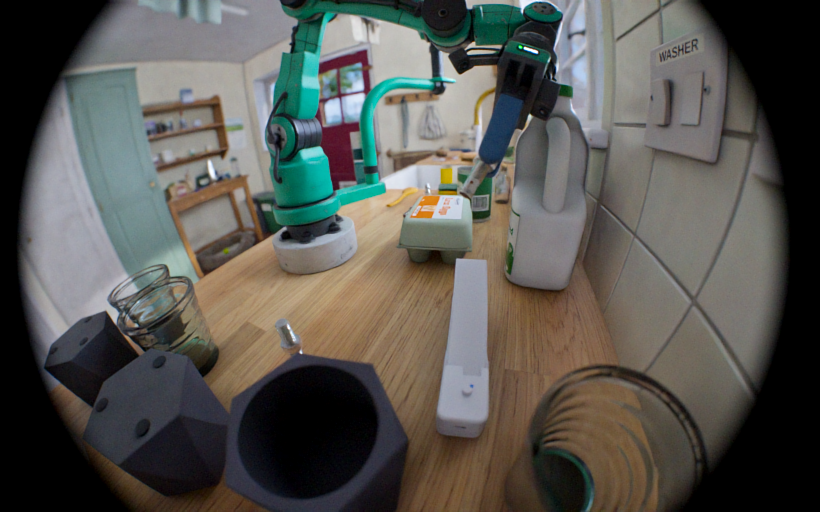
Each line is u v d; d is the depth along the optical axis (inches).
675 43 3.01
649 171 5.88
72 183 32.22
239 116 102.47
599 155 10.17
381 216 22.19
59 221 30.01
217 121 89.03
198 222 92.70
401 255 15.33
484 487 4.22
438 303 10.99
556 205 9.02
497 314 9.94
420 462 5.03
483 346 6.90
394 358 8.38
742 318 2.07
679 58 3.06
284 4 7.99
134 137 47.72
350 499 2.57
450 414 5.25
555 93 6.22
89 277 39.26
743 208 2.23
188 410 3.90
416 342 9.01
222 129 90.00
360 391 5.13
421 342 8.99
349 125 94.35
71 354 4.02
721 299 2.71
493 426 5.72
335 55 80.52
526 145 10.19
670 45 3.22
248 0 45.82
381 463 3.12
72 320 33.16
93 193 39.01
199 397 4.61
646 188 6.15
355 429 5.61
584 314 9.09
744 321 2.00
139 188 52.98
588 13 19.65
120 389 3.60
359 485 2.78
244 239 101.13
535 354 7.78
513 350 8.12
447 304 10.87
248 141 111.35
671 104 3.90
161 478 2.75
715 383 2.31
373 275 13.49
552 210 9.20
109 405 3.08
